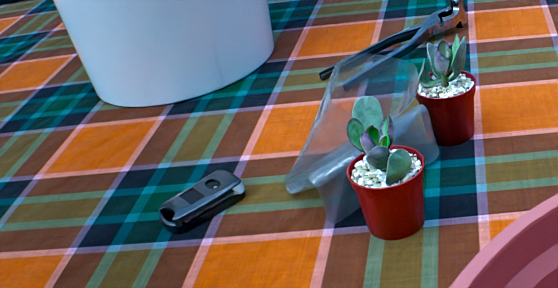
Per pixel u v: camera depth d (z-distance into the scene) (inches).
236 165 22.71
